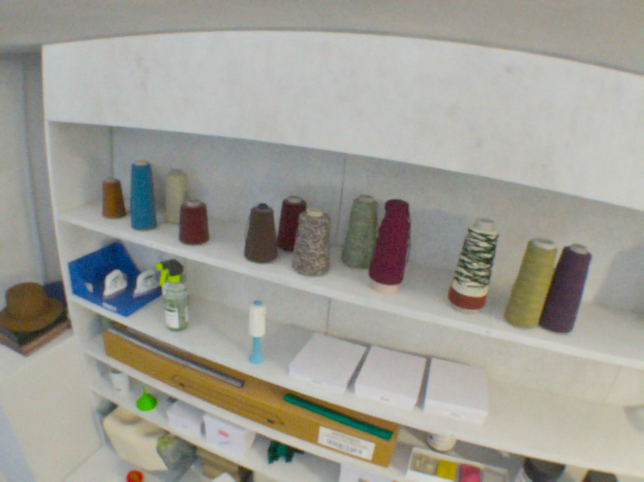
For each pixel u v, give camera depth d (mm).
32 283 1505
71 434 1601
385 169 1171
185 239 1185
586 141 707
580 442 976
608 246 996
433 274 1159
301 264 1071
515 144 763
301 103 900
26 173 1626
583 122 699
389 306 980
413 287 1072
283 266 1127
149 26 887
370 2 532
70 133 1338
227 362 1246
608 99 667
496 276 1145
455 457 1189
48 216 1807
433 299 1017
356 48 817
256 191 1350
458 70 759
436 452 1248
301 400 1263
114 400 1605
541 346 868
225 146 1340
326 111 886
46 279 1858
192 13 708
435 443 1242
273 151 1282
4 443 1436
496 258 1130
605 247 1000
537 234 1065
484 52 729
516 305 896
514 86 729
